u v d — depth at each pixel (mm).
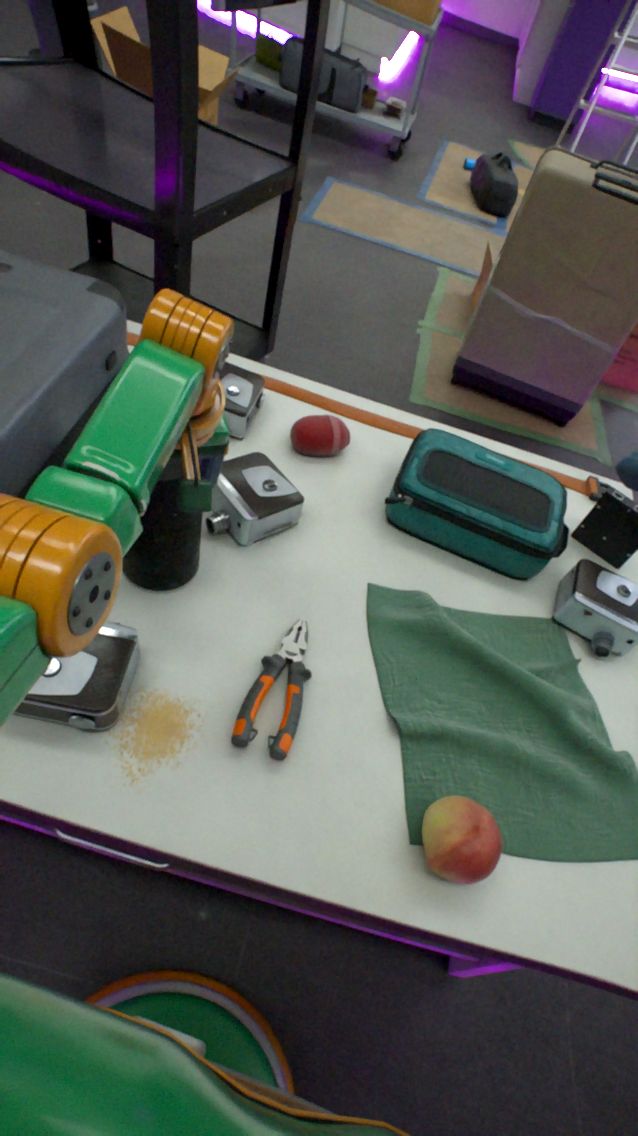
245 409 921
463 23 6898
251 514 785
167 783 611
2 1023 138
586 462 2131
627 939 615
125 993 828
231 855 583
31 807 569
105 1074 134
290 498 824
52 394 637
